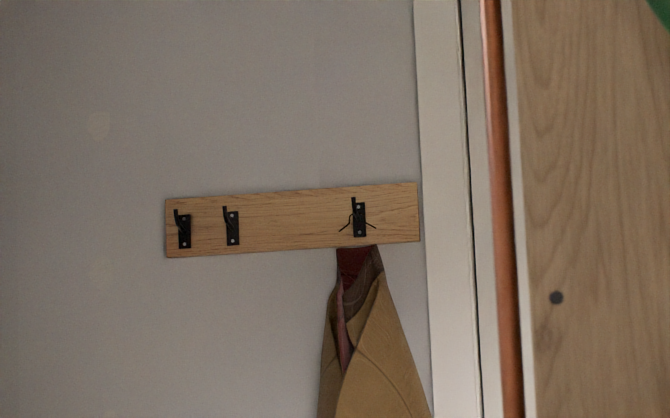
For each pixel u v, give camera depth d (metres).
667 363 1.231
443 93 3.845
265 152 3.892
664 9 1.196
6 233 3.941
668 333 1.234
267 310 3.833
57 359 3.878
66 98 3.975
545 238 1.257
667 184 1.251
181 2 3.976
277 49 3.926
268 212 3.848
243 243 3.844
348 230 3.817
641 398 1.229
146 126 3.939
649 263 1.244
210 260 3.868
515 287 1.299
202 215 3.867
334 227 3.823
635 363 1.234
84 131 3.956
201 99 3.932
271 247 3.834
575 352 1.241
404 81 3.876
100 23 3.993
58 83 3.983
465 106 3.930
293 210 3.841
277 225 3.840
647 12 1.274
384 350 3.683
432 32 3.871
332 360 3.692
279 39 3.929
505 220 1.306
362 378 3.652
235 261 3.860
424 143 3.833
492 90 1.323
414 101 3.865
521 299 3.813
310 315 3.817
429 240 3.796
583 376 1.237
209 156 3.908
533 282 1.253
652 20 1.272
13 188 3.957
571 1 1.283
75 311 3.890
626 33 1.273
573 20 1.280
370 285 3.733
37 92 3.986
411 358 3.710
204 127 3.920
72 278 3.904
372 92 3.882
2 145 3.977
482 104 3.895
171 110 3.937
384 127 3.865
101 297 3.888
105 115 3.955
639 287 1.242
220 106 3.923
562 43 1.278
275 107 3.904
